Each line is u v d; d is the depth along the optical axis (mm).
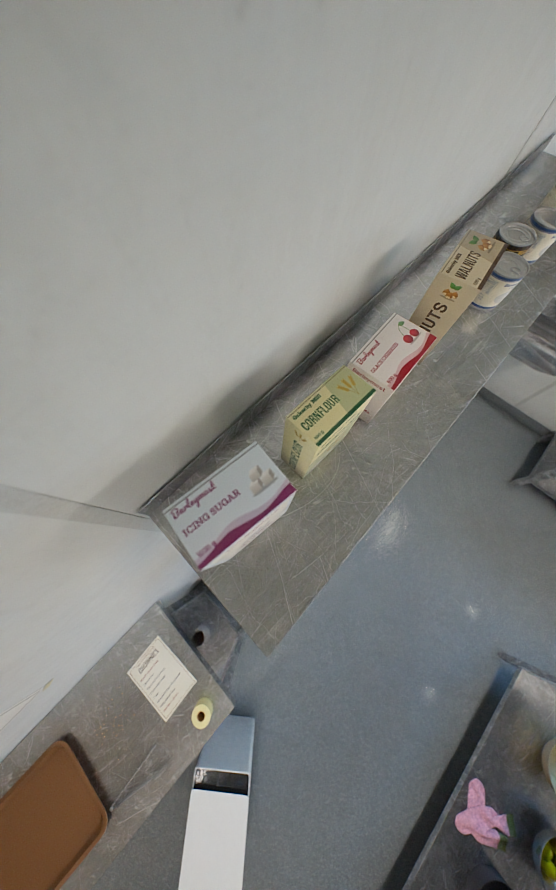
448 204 556
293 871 1443
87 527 356
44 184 129
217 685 1014
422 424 520
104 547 432
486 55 317
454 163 448
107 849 866
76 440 246
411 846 1472
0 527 248
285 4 151
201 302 247
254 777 1574
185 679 1020
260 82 167
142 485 390
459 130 387
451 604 1878
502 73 371
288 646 1799
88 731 970
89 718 983
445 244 701
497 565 1964
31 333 165
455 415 526
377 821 1507
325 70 191
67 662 726
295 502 469
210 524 275
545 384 2030
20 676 536
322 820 1510
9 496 231
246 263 256
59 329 175
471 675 1736
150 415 300
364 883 1426
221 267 238
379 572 1953
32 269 146
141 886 1428
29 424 203
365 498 470
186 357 281
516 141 611
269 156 203
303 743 1625
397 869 1442
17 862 856
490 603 1878
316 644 1801
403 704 1687
